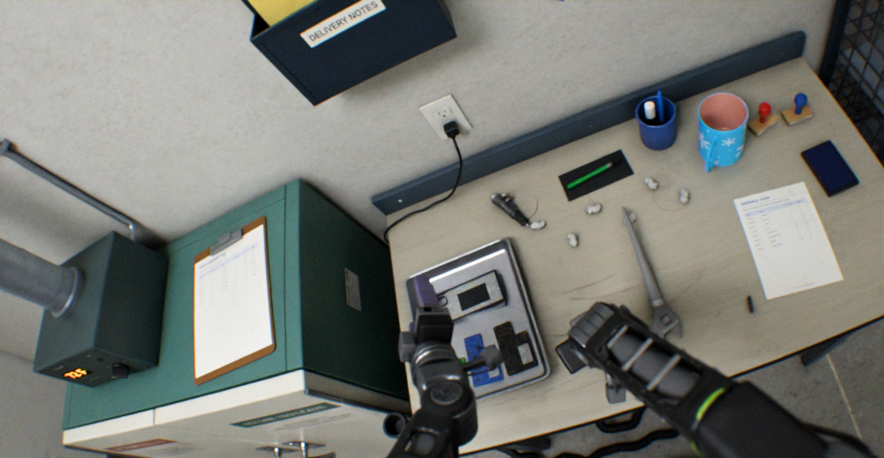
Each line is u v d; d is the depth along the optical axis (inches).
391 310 48.99
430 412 21.74
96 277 36.80
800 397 54.89
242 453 51.87
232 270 39.41
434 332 26.68
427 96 37.24
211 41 29.12
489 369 25.91
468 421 22.13
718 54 37.89
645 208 37.94
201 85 31.86
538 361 36.03
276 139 37.95
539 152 43.72
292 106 35.43
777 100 37.02
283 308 35.51
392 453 19.65
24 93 27.92
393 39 28.81
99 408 39.72
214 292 39.20
